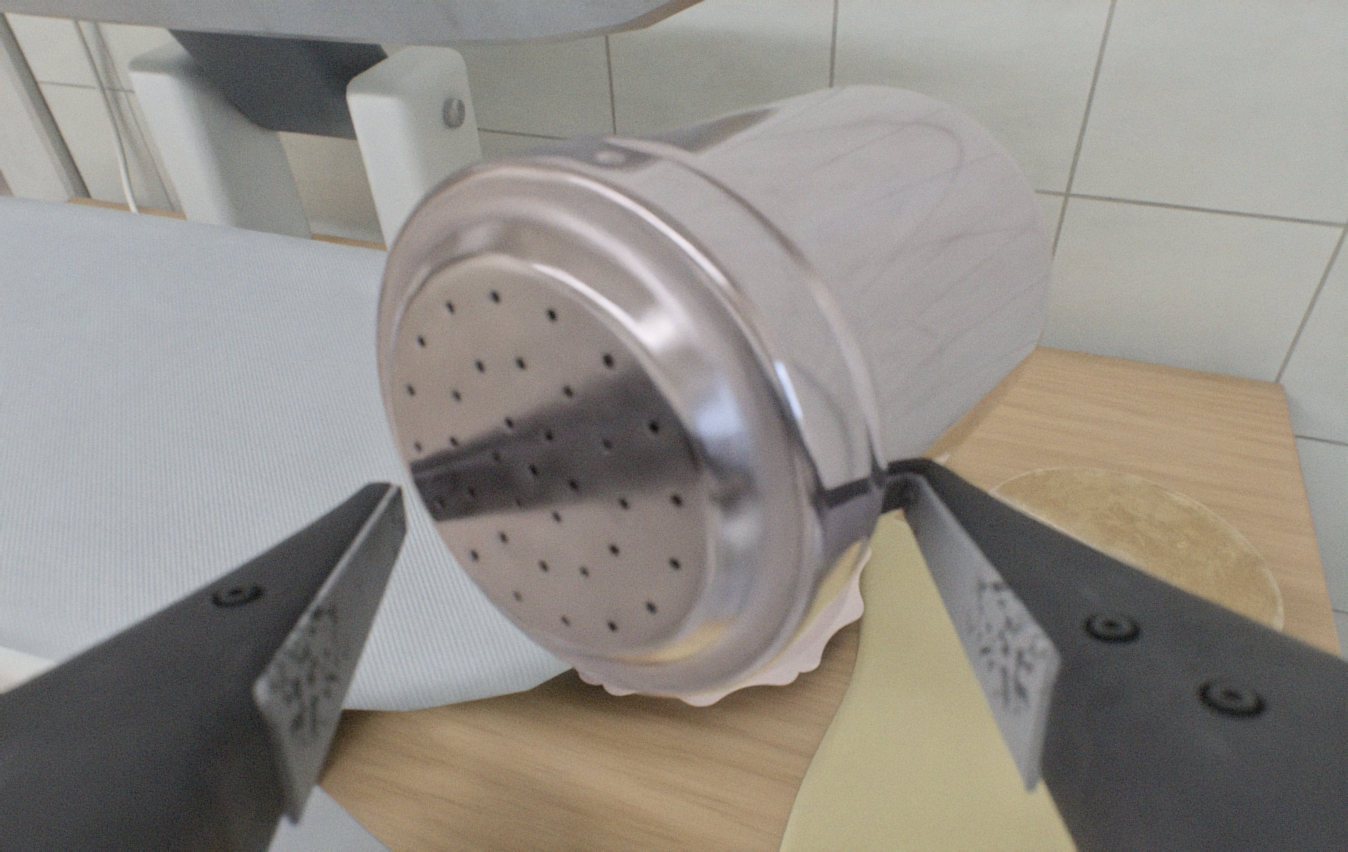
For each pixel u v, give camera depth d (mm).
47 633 300
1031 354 148
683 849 369
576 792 389
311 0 406
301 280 456
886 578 470
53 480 348
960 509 107
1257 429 549
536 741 408
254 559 99
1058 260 599
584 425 96
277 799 81
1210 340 598
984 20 528
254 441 361
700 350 88
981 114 560
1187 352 608
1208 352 603
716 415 88
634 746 404
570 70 633
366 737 412
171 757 69
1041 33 522
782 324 87
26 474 351
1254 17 484
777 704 418
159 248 488
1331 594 685
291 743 82
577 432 97
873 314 101
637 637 104
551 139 672
